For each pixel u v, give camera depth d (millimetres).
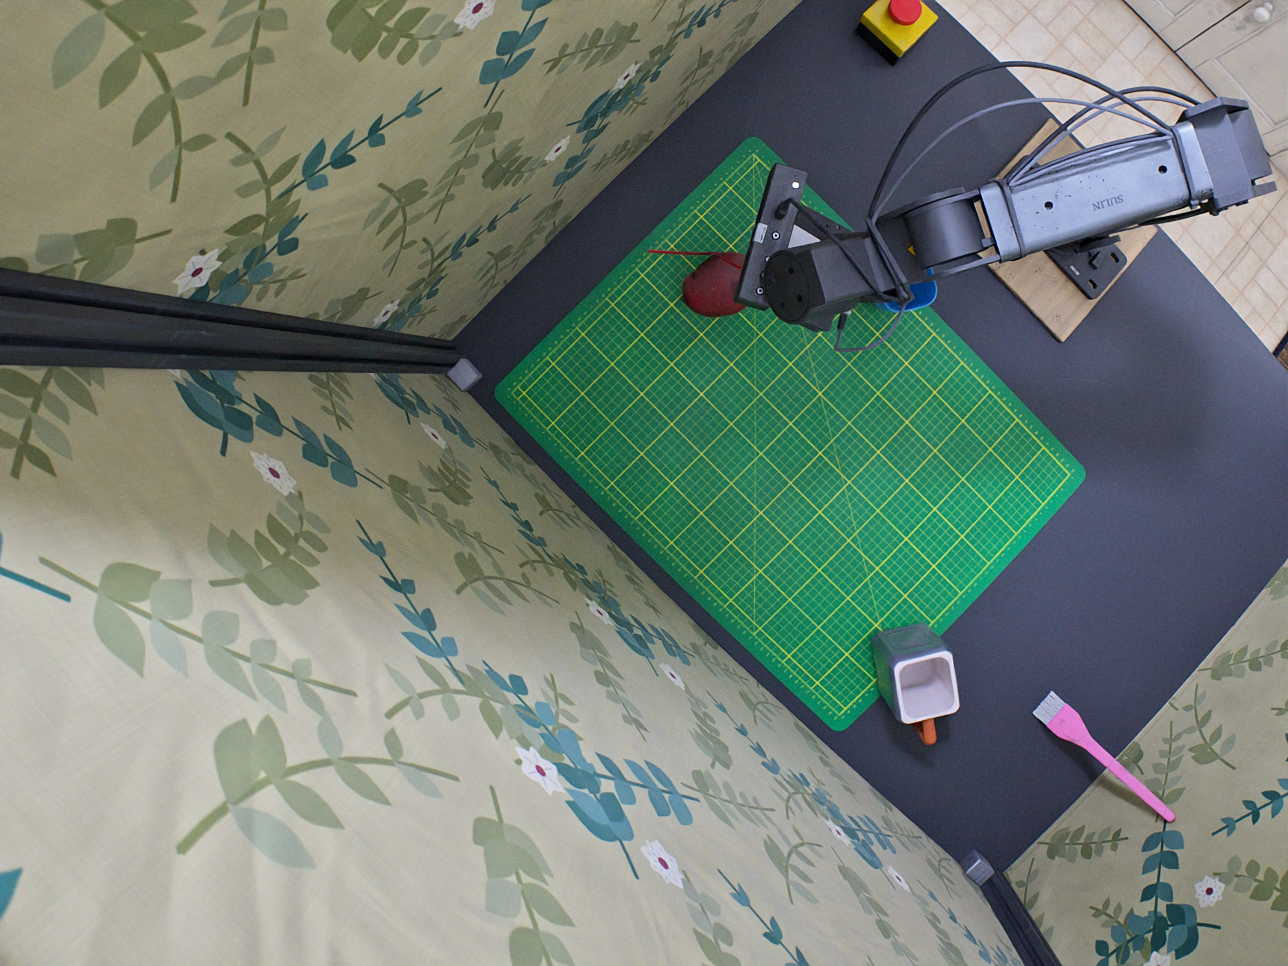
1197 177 552
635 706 587
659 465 977
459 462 737
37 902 162
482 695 423
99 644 235
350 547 440
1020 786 942
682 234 1000
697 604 965
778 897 482
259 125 376
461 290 868
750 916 432
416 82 467
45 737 194
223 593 312
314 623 351
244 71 337
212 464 384
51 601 231
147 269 384
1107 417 983
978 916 791
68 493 276
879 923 568
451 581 515
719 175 1007
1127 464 978
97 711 214
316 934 213
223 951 186
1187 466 977
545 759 417
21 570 230
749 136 1014
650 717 591
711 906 410
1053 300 986
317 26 355
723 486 975
